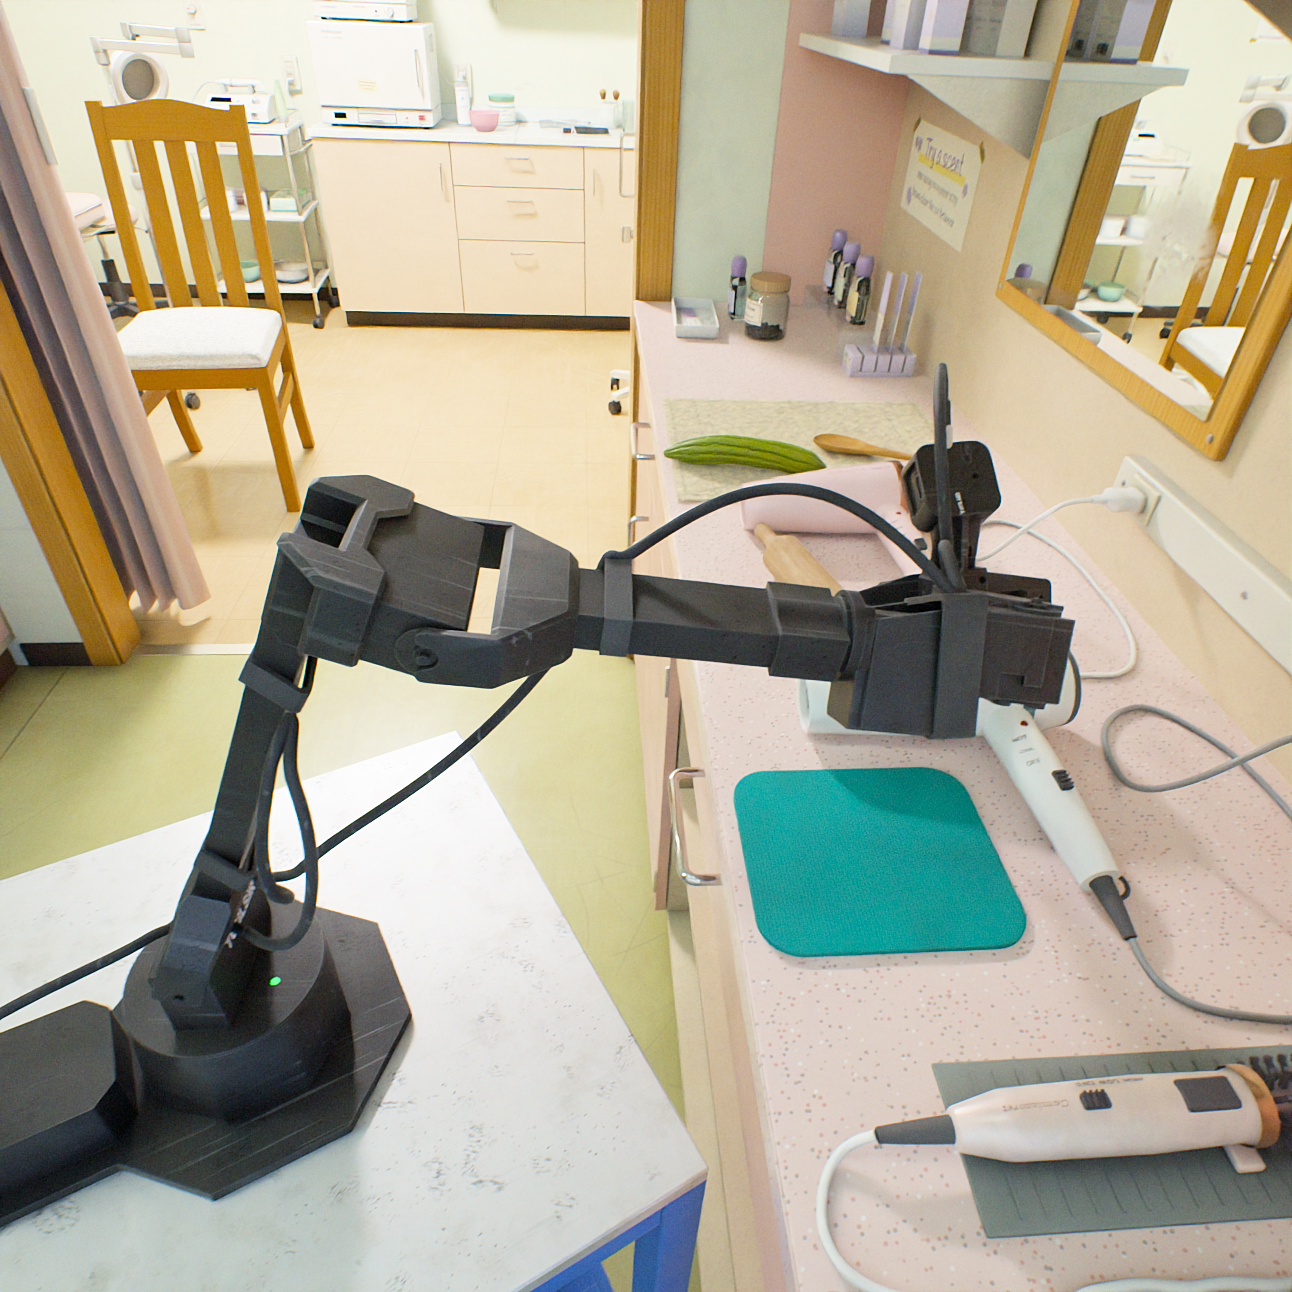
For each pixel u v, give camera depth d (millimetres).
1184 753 699
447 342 3919
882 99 1452
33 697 1945
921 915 560
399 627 369
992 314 1158
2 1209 526
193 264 2576
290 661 406
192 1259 517
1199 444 753
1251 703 714
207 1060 534
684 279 1620
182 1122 569
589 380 3620
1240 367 705
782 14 1387
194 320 2456
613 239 3853
